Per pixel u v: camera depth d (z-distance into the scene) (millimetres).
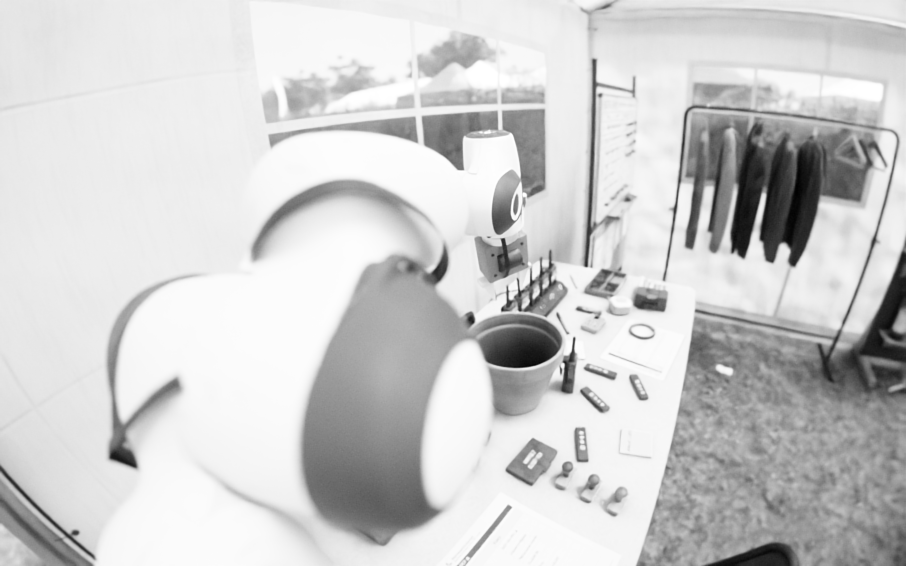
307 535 144
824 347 1987
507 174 498
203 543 92
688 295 1419
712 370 1962
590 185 1592
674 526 1149
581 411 905
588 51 2236
